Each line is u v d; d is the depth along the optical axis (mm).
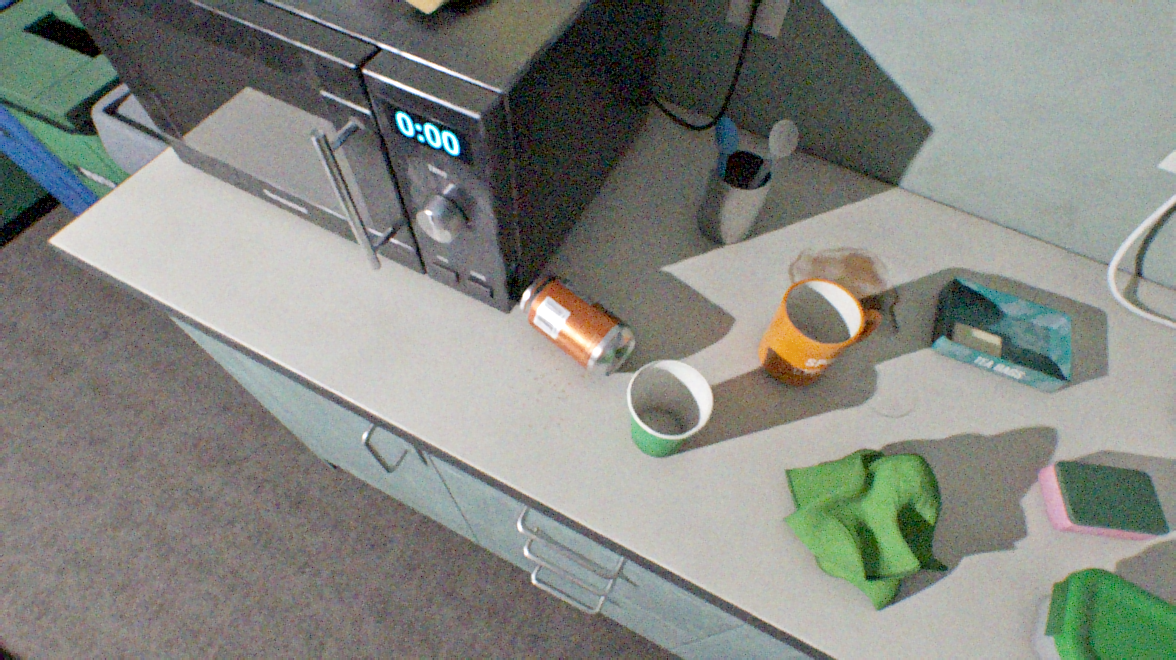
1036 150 715
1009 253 782
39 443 1489
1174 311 749
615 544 572
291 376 660
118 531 1396
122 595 1330
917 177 812
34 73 1115
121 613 1312
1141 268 768
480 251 591
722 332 697
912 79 717
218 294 685
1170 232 718
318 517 1436
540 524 822
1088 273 772
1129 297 756
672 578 573
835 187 825
